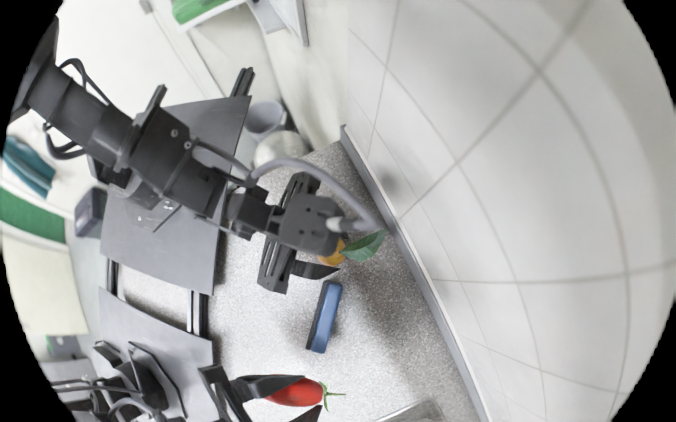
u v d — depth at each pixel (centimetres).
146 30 53.1
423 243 29.8
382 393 32.4
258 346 34.6
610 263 5.3
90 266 118.8
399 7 12.0
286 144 102.0
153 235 35.7
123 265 37.1
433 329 35.5
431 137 17.8
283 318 36.1
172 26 60.1
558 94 6.0
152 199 34.3
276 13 44.4
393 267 38.5
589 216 6.4
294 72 64.5
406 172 25.5
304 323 36.0
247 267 38.3
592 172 5.7
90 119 9.8
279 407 31.2
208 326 35.1
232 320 35.7
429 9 10.0
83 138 9.6
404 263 38.6
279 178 42.4
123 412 13.7
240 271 38.1
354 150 38.4
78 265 117.5
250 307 36.5
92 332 100.8
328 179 16.6
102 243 34.7
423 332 35.4
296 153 101.6
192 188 19.5
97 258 121.5
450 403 30.9
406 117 19.9
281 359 34.1
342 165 43.0
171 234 35.8
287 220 20.8
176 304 35.8
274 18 43.7
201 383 28.6
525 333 13.5
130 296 35.4
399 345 34.9
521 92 8.0
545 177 8.8
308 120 82.7
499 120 10.3
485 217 15.3
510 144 10.4
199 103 43.2
